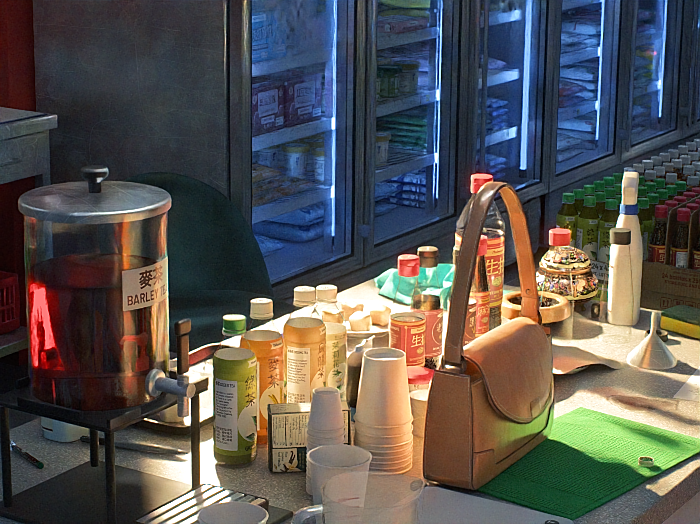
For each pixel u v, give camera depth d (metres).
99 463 2.400
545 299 3.126
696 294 4.402
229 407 2.385
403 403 2.381
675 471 2.417
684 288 4.415
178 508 2.196
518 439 2.393
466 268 2.293
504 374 2.335
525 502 2.298
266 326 3.051
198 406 2.272
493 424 2.326
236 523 2.061
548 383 2.441
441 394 2.308
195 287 4.842
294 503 2.294
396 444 2.385
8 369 5.596
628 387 2.758
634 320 3.083
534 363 2.404
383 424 2.373
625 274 3.058
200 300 4.729
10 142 5.026
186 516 2.173
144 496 2.289
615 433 2.548
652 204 4.563
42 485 2.321
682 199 4.526
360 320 2.980
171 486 2.324
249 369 2.381
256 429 2.420
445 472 2.331
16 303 5.296
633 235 3.058
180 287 4.828
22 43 5.422
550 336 2.499
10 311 5.283
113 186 2.211
